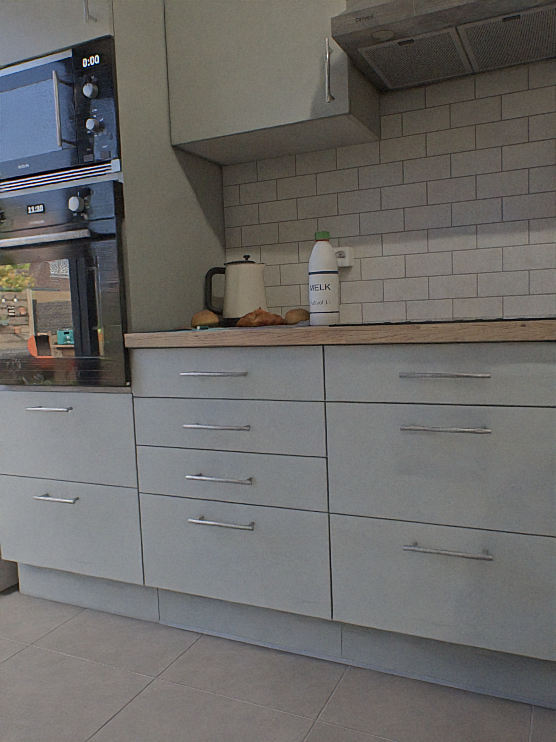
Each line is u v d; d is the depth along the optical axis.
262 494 1.657
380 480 1.512
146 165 1.871
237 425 1.670
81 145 1.807
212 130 1.916
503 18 1.500
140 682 1.624
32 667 1.716
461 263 1.947
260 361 1.621
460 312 1.963
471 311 1.948
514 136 1.847
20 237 1.831
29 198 1.875
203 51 1.903
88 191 1.776
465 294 1.951
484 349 1.378
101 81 1.755
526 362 1.344
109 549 1.906
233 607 1.810
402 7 1.497
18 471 2.043
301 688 1.569
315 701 1.514
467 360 1.396
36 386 1.999
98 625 1.938
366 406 1.509
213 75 1.896
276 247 2.213
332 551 1.585
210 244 2.207
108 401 1.851
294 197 2.165
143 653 1.764
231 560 1.720
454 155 1.925
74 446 1.927
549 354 1.322
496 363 1.370
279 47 1.797
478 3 1.435
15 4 1.857
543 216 1.834
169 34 1.948
